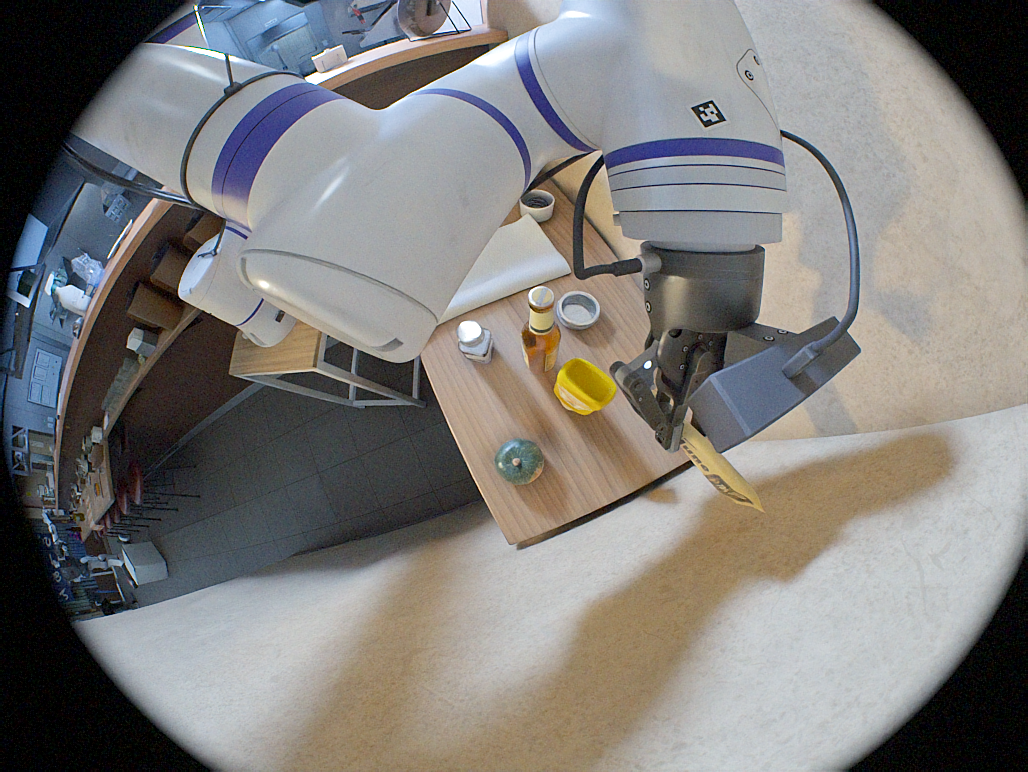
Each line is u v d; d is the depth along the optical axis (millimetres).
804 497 179
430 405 1337
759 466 300
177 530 1069
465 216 103
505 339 498
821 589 81
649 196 106
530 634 184
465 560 459
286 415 1327
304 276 68
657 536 282
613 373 179
